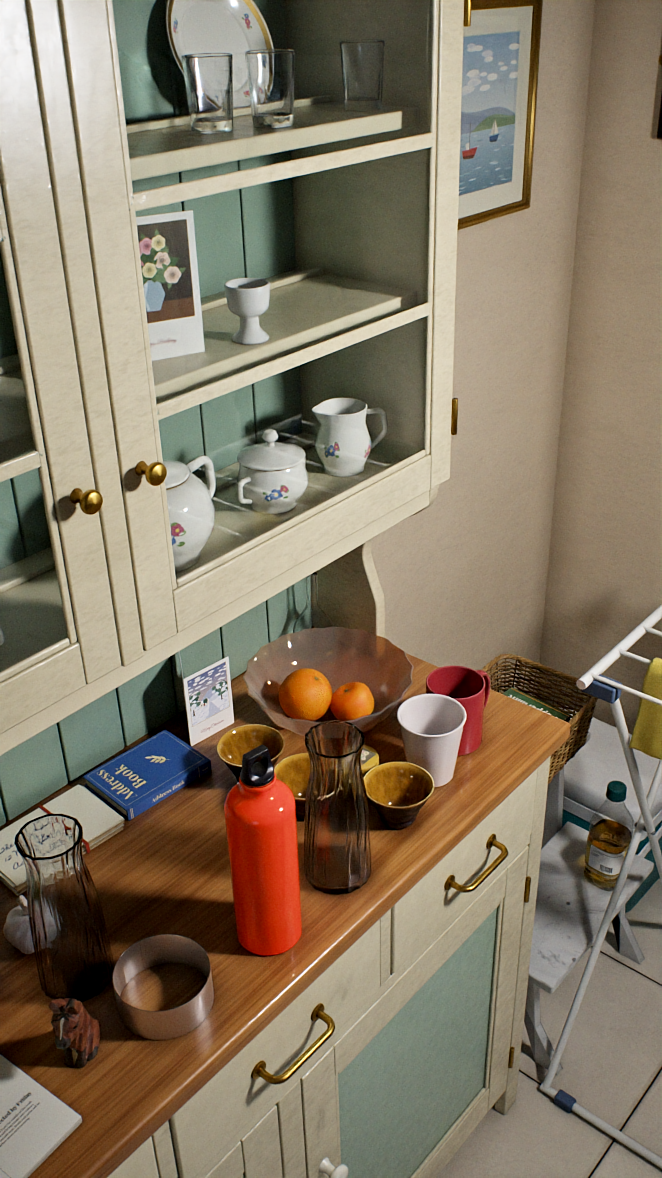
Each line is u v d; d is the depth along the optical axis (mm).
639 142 1951
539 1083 2029
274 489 1331
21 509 1256
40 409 930
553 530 2427
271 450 1340
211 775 1467
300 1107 1317
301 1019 1241
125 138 911
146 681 1513
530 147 1870
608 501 2301
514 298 2004
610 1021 2143
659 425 2152
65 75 847
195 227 1324
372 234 1378
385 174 1328
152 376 1017
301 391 1576
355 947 1288
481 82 1718
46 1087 1060
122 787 1422
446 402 1414
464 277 1858
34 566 1261
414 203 1318
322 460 1455
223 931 1228
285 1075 1187
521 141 1856
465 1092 1789
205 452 1462
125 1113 1034
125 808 1387
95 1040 1091
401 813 1329
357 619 1696
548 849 2215
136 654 1115
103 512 1021
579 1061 2066
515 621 2437
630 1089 2011
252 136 1078
